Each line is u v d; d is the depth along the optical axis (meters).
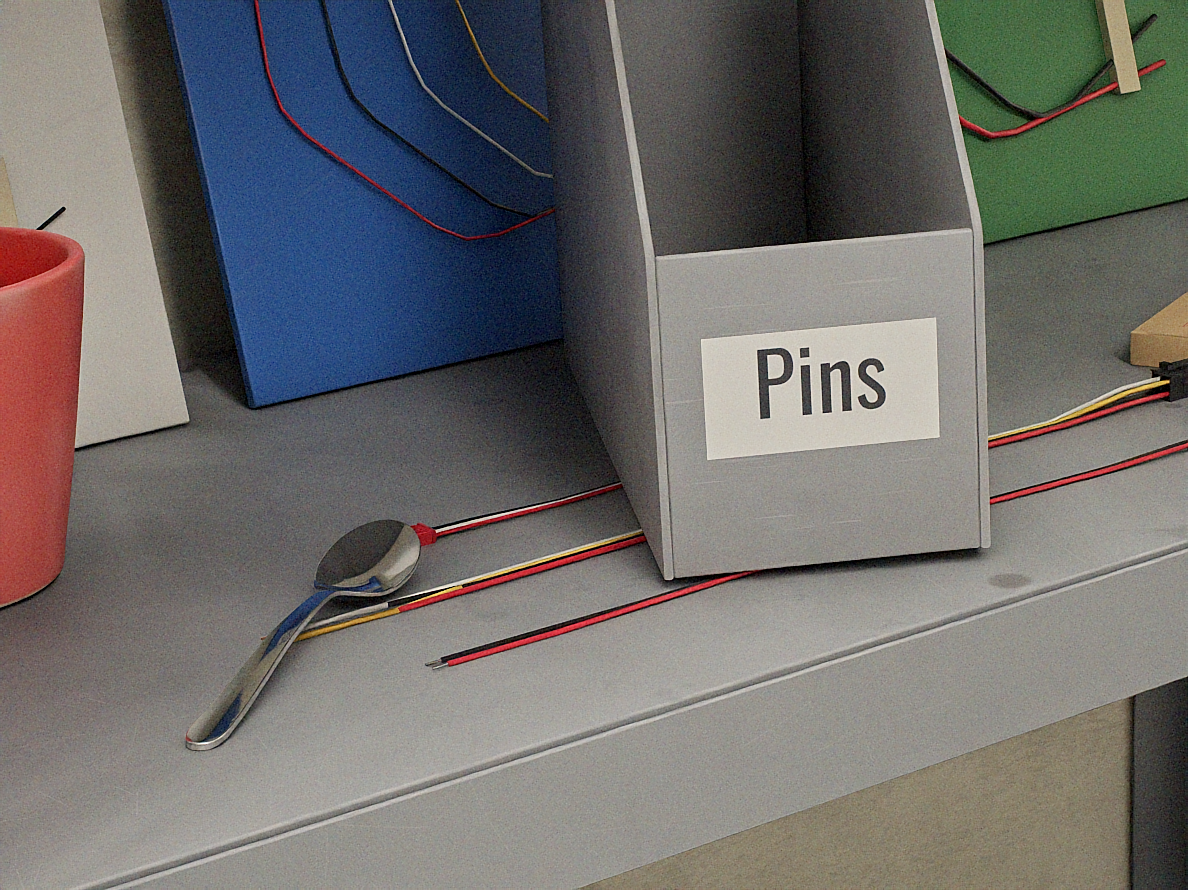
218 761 0.700
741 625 0.771
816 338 0.785
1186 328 0.990
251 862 0.658
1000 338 1.034
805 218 1.031
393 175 1.022
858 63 0.914
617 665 0.748
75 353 0.811
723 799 0.737
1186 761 1.441
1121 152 1.209
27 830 0.666
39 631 0.793
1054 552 0.814
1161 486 0.866
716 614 0.780
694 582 0.805
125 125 0.969
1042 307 1.073
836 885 1.327
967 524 0.806
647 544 0.838
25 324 0.781
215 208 0.985
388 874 0.681
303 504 0.889
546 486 0.895
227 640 0.779
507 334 1.044
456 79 1.038
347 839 0.672
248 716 0.726
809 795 0.754
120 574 0.835
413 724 0.716
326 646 0.771
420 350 1.024
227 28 0.991
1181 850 1.456
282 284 0.997
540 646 0.763
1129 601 0.807
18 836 0.663
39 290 0.783
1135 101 1.215
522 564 0.821
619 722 0.714
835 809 1.316
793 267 0.778
